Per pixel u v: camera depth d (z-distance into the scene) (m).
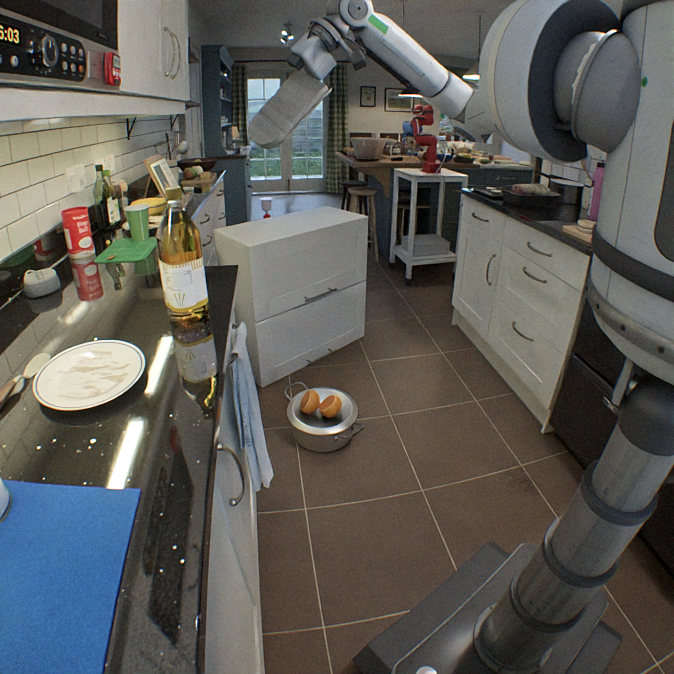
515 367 1.816
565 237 1.417
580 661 0.617
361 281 2.311
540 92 0.384
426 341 2.396
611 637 0.655
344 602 0.946
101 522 0.338
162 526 0.352
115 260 1.095
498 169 3.538
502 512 1.237
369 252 3.923
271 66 5.867
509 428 1.659
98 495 0.371
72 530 0.320
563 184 1.977
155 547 0.326
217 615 0.424
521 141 0.439
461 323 2.515
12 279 0.835
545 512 1.211
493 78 0.412
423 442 1.608
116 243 1.246
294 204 5.882
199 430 0.500
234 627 0.504
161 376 0.607
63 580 0.264
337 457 1.531
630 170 0.333
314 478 1.422
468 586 0.877
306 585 0.997
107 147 1.520
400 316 2.699
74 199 1.227
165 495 0.392
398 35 0.687
